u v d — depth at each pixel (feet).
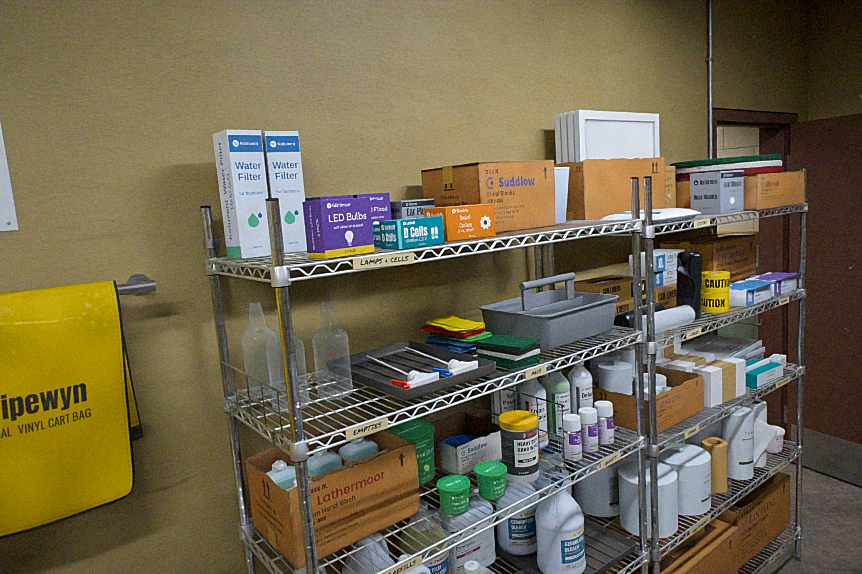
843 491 11.240
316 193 5.591
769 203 7.753
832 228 11.148
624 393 7.060
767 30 10.768
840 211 10.986
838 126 10.831
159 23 4.676
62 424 4.104
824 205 11.221
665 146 9.045
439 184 5.851
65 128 4.344
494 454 6.039
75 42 4.345
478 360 5.294
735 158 7.788
